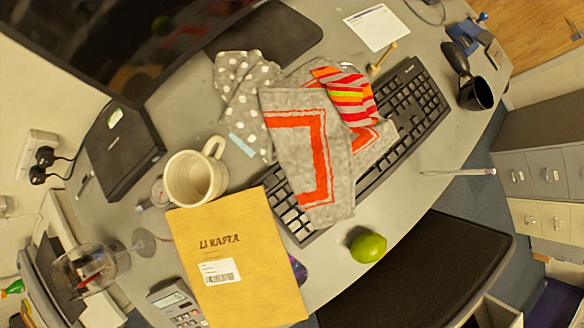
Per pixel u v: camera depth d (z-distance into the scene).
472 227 0.313
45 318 0.234
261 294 0.353
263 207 0.341
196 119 0.374
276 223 0.367
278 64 0.363
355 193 0.348
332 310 0.408
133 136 0.332
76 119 0.334
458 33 0.350
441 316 0.218
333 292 0.362
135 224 0.366
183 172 0.329
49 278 0.291
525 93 0.852
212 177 0.274
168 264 0.363
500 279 1.066
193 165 0.356
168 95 0.376
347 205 0.343
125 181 0.329
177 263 0.364
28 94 0.170
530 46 0.584
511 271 1.067
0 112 0.118
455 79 0.379
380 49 0.380
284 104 0.317
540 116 0.688
